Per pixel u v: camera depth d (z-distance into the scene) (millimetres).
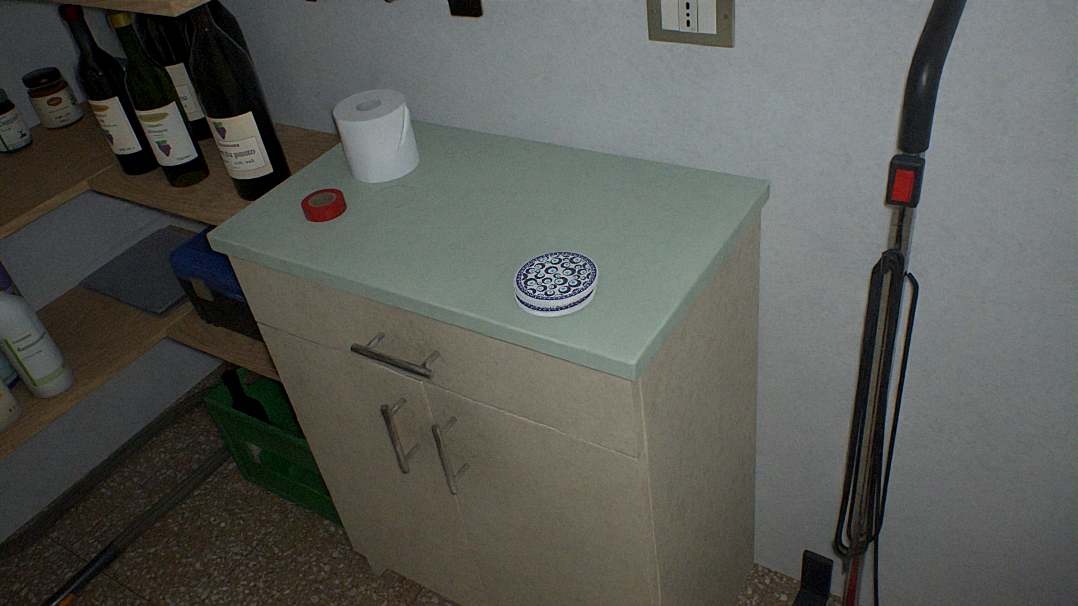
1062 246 1020
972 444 1254
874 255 1160
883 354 1068
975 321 1137
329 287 1194
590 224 1150
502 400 1126
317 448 1535
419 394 1232
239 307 1699
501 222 1185
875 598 1274
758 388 1419
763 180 1176
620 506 1122
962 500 1326
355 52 1469
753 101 1123
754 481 1547
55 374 1684
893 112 1034
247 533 1938
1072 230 1003
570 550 1259
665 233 1109
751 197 1147
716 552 1441
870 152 1078
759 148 1158
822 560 1489
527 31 1251
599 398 1013
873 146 1072
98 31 1856
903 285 1006
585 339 967
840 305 1236
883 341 1057
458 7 1256
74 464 2129
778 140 1136
